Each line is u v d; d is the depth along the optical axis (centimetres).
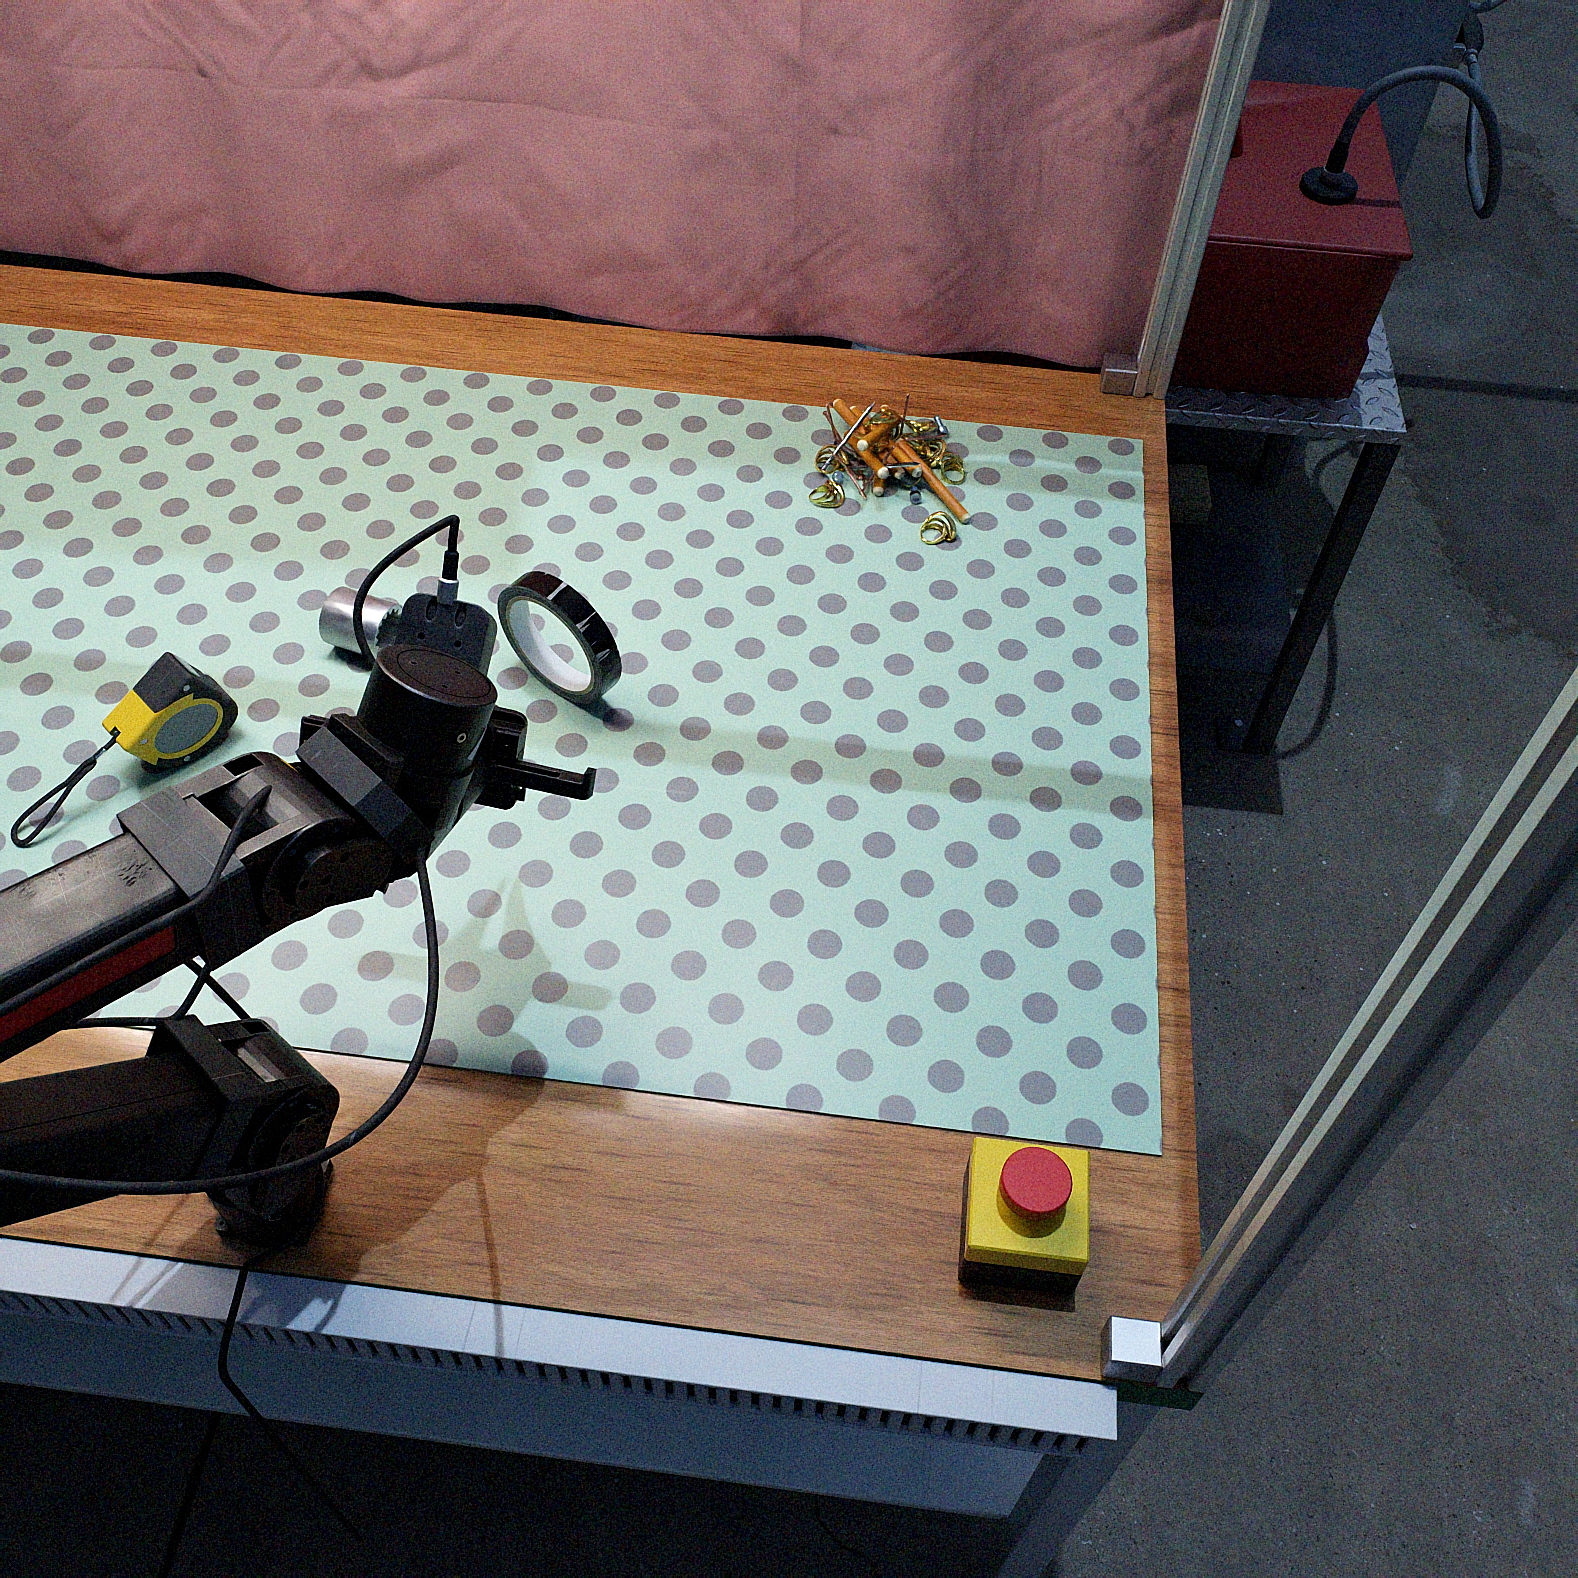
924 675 119.8
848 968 103.2
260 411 137.0
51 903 65.2
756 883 107.2
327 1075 97.4
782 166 132.9
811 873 107.9
